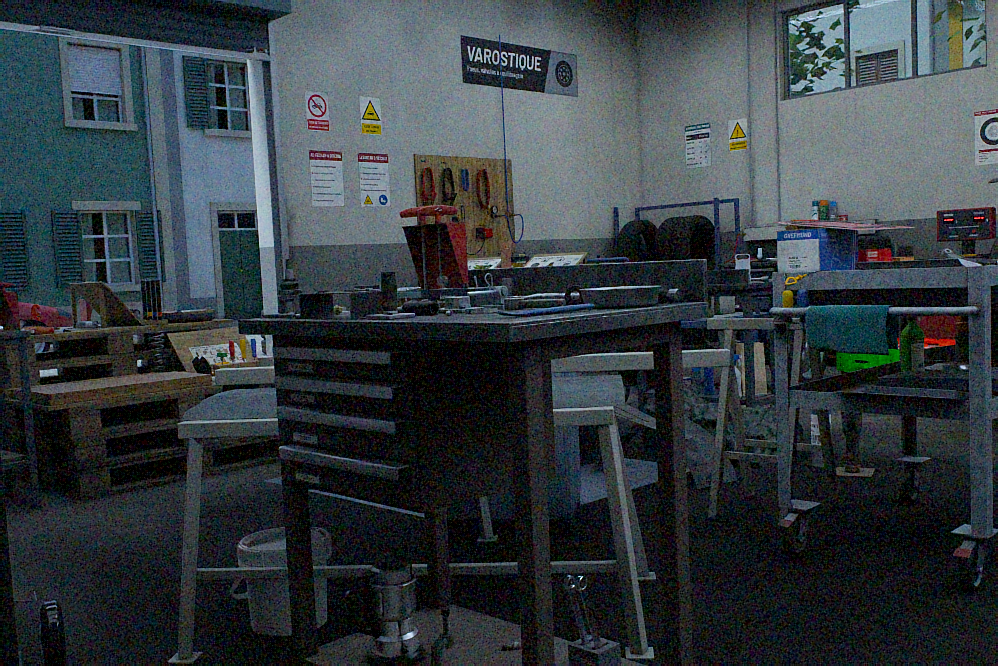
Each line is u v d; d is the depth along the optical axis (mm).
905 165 8329
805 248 3108
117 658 2634
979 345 2750
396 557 3434
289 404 2073
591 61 9683
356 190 7758
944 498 3870
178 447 4918
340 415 1894
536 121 9159
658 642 2564
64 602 3121
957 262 2786
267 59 7038
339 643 2206
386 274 1794
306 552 2122
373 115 7856
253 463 5198
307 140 7435
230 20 6868
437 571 2384
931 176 8186
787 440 3198
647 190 10236
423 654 2087
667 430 1862
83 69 18203
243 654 2619
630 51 10102
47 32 5985
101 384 4818
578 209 9593
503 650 2110
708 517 3706
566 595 2959
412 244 2367
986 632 2525
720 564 3183
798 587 2930
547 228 9292
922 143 8214
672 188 10014
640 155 10252
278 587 2715
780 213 9178
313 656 2128
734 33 9363
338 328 1820
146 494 4648
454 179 8445
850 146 8655
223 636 2757
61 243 17845
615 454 2469
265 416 2594
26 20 5939
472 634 2210
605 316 1663
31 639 2371
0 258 17126
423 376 1815
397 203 8044
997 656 2376
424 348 1816
